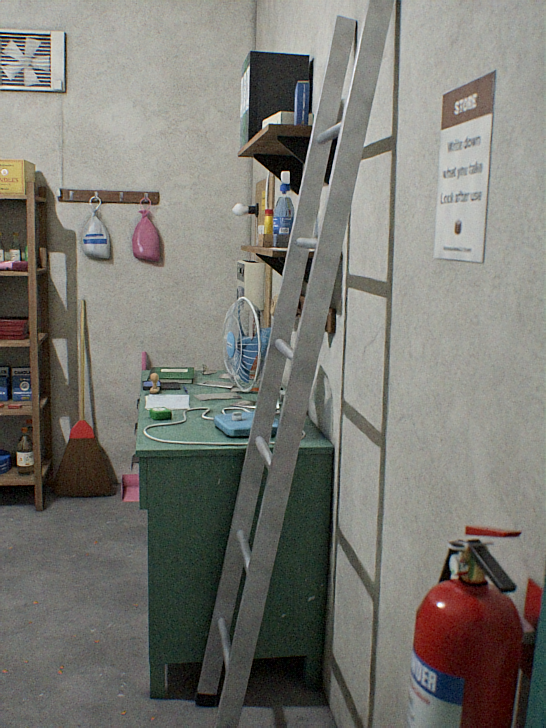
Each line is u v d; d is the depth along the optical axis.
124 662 2.380
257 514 2.137
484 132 1.153
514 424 1.065
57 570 3.017
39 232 3.758
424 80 1.416
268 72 2.383
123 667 2.352
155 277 3.930
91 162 3.775
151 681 2.185
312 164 1.933
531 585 1.002
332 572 2.155
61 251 3.831
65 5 3.620
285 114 2.171
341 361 2.058
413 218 1.484
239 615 1.764
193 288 3.972
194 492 2.096
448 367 1.308
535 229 1.004
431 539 1.385
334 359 2.137
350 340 1.964
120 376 3.994
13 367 3.819
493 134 1.127
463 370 1.244
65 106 3.706
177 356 4.023
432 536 1.380
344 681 2.012
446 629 0.935
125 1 3.660
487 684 0.924
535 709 0.765
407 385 1.521
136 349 3.982
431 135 1.383
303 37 2.570
